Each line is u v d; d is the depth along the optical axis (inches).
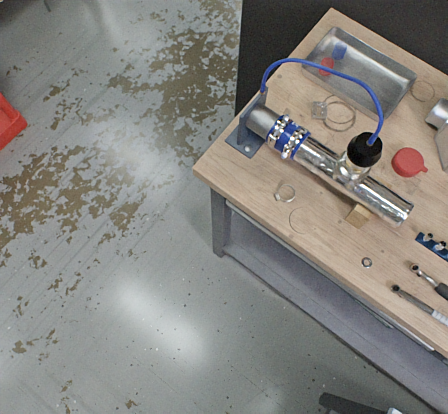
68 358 67.78
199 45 88.21
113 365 67.58
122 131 81.28
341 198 39.61
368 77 43.95
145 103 83.40
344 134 41.83
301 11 51.10
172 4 91.58
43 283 71.56
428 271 37.53
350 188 35.66
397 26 44.36
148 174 78.48
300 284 64.53
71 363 67.54
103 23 89.54
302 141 36.14
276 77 43.85
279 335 69.62
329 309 63.40
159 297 71.21
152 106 83.22
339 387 67.22
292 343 69.25
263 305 71.14
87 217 75.52
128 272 72.47
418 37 43.80
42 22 89.29
